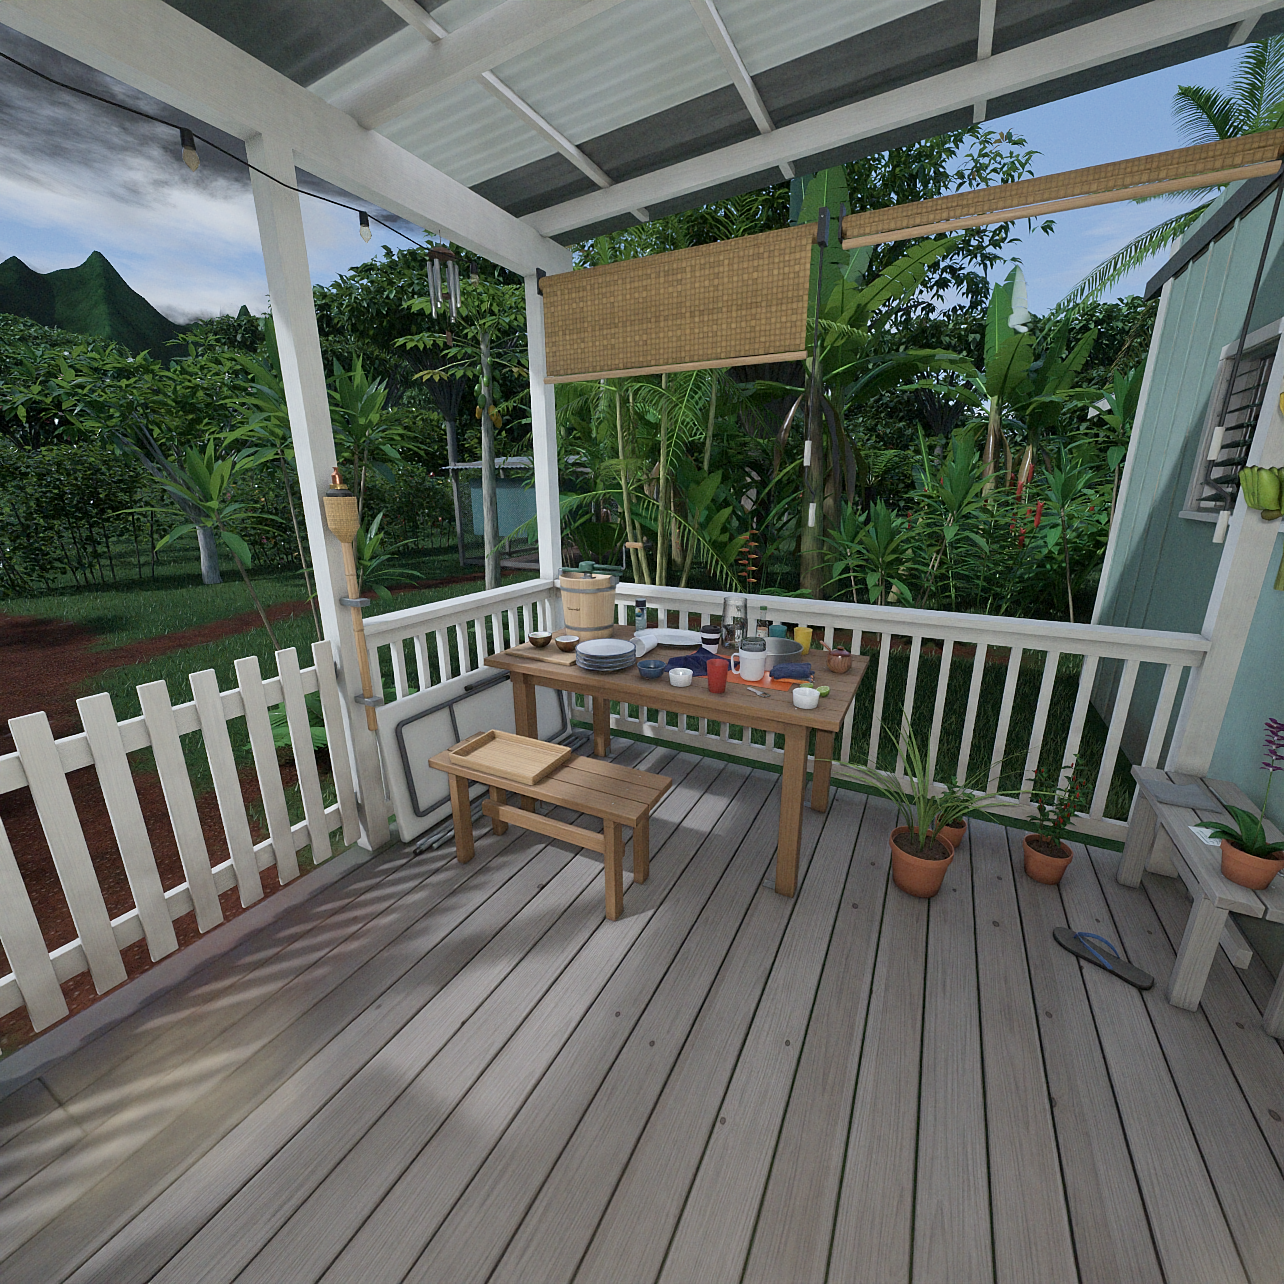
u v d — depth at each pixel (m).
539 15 1.567
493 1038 1.554
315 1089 1.424
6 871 1.405
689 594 2.836
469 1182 1.241
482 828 2.503
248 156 1.729
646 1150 1.293
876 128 2.083
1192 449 2.877
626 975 1.754
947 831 2.343
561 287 2.698
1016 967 1.783
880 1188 1.224
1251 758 2.021
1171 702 2.085
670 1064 1.485
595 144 2.335
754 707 1.910
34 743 1.422
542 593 3.196
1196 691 2.023
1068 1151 1.291
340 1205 1.195
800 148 2.202
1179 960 1.632
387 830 2.402
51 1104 1.389
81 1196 1.215
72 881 1.520
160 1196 1.211
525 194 2.689
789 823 2.009
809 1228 1.159
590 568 2.693
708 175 2.374
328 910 2.021
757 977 1.746
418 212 2.178
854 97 2.136
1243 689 2.130
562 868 2.251
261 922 1.966
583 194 2.713
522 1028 1.584
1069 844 2.390
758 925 1.952
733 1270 1.097
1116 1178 1.241
